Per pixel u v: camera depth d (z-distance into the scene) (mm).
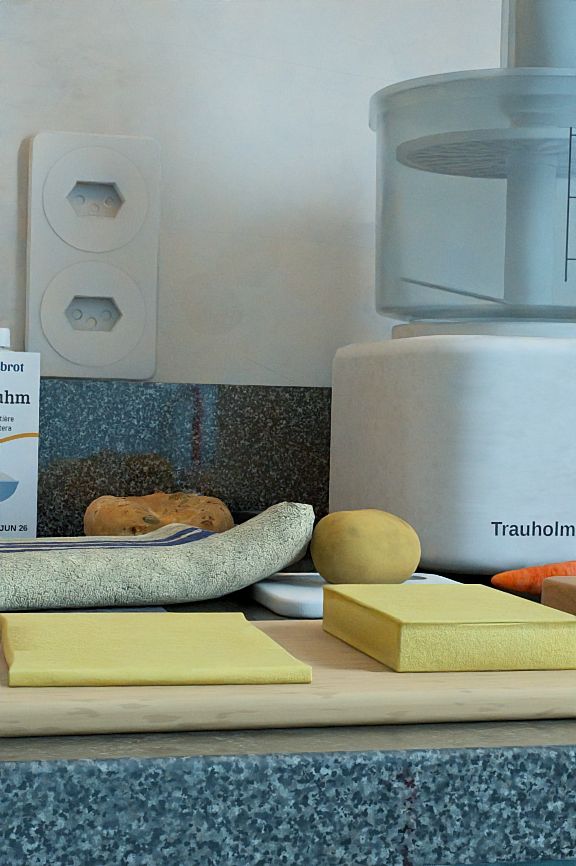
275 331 1048
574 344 774
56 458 996
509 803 410
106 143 1008
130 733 416
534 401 767
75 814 383
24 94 1004
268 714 424
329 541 683
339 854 399
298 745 407
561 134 818
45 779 381
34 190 998
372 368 850
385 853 402
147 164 1015
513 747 412
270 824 394
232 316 1040
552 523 771
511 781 410
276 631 539
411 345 792
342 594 521
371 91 1059
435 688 439
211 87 1032
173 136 1027
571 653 474
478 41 1076
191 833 390
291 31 1044
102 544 764
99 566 645
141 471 1009
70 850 383
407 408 791
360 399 871
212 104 1033
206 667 434
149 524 880
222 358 1040
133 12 1019
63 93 1009
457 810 406
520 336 822
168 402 1012
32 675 424
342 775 399
